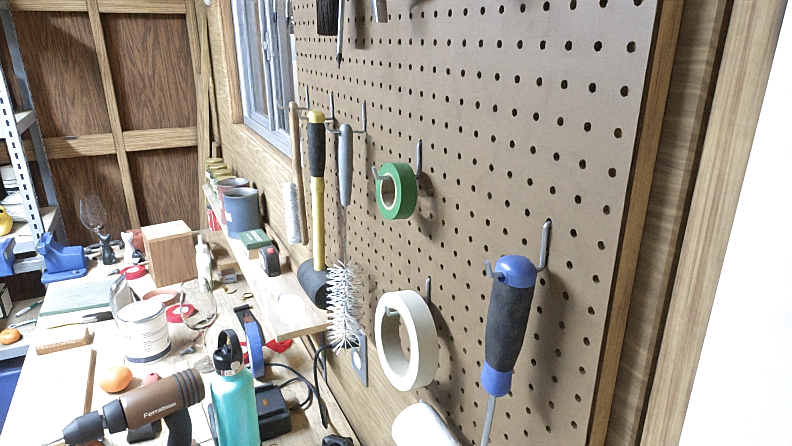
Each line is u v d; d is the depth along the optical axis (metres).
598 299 0.355
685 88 0.299
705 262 0.305
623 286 0.349
